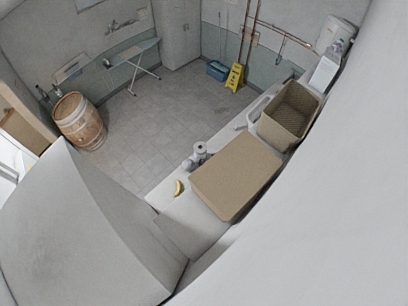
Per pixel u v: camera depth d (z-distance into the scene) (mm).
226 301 121
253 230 293
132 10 2223
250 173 602
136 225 558
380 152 79
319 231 99
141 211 873
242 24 2408
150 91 3341
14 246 283
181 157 2691
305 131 656
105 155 2708
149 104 3181
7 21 712
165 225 662
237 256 233
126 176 2549
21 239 301
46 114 2165
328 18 1117
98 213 365
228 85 3289
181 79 3488
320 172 194
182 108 3122
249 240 257
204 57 3734
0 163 560
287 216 193
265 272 119
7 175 620
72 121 2015
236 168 610
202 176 598
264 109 706
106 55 2562
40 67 1697
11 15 705
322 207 123
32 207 354
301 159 403
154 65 3601
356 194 84
